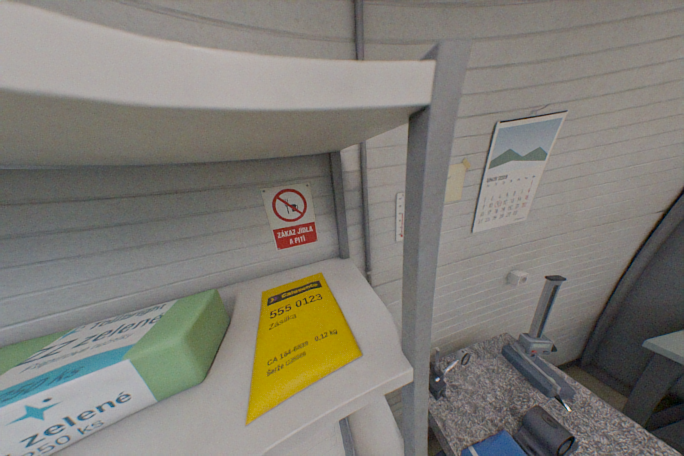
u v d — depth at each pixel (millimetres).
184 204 447
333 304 387
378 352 293
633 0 663
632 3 666
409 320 248
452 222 758
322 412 236
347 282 469
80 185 394
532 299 1158
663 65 792
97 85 96
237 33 389
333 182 497
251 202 490
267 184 488
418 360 263
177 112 110
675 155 1015
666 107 879
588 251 1139
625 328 1439
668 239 1239
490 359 859
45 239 407
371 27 457
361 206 603
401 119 187
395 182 612
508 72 613
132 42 95
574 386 783
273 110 118
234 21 384
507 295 1069
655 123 898
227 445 226
